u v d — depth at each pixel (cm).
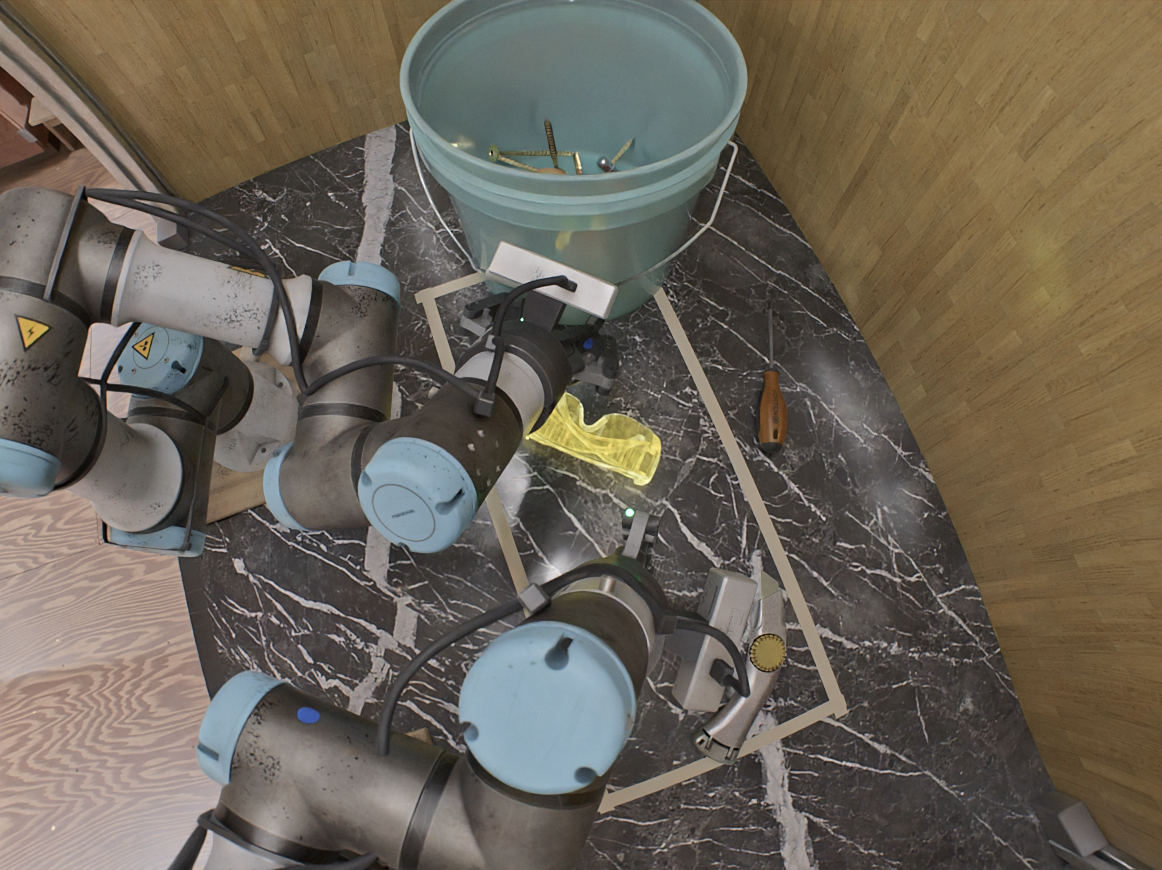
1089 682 44.1
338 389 36.7
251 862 19.6
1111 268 33.0
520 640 20.3
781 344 69.3
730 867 50.7
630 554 39.2
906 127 48.5
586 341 51.8
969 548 59.7
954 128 42.8
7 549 142.6
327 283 38.6
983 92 38.0
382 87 74.5
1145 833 43.3
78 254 27.2
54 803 120.4
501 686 19.9
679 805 53.2
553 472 64.7
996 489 52.9
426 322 70.7
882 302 63.3
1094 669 43.3
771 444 62.6
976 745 53.4
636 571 34.6
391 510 30.8
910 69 44.5
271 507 36.8
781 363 68.5
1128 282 32.1
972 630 57.8
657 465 64.8
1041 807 49.6
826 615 59.2
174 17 51.9
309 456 35.4
